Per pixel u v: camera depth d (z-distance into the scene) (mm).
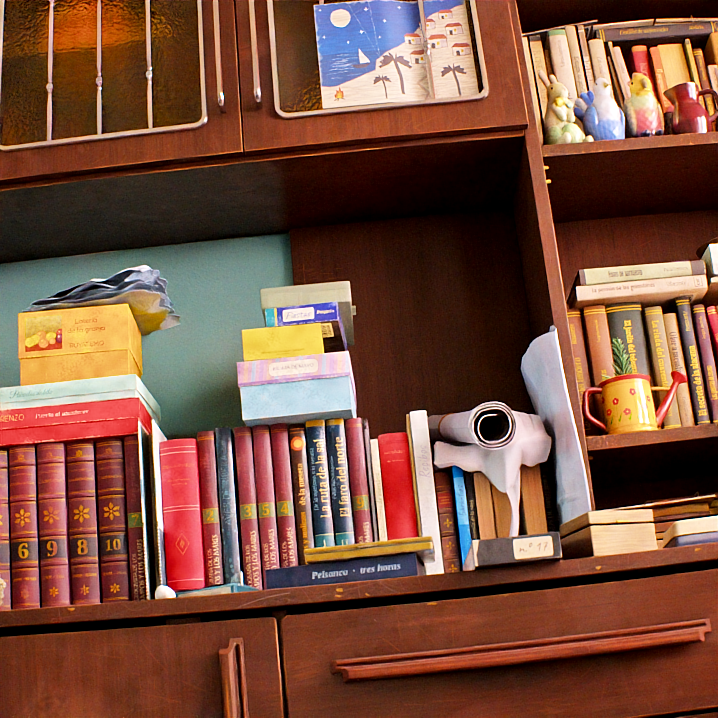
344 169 2058
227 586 1660
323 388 1867
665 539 1725
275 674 1588
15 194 2025
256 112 2011
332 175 2074
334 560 1622
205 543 1845
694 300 2027
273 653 1596
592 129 2036
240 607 1604
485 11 2054
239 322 2218
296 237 2244
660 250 2211
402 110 2002
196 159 2000
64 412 1886
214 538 1845
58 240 2203
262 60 2040
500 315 2185
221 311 2225
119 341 1928
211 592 1668
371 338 2181
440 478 1894
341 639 1598
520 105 1997
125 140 2005
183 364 2198
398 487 1876
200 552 1832
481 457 1869
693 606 1592
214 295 2235
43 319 1938
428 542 1611
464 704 1567
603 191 2127
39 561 1840
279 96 2020
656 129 2031
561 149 1994
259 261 2252
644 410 1864
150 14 2077
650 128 2029
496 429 1822
